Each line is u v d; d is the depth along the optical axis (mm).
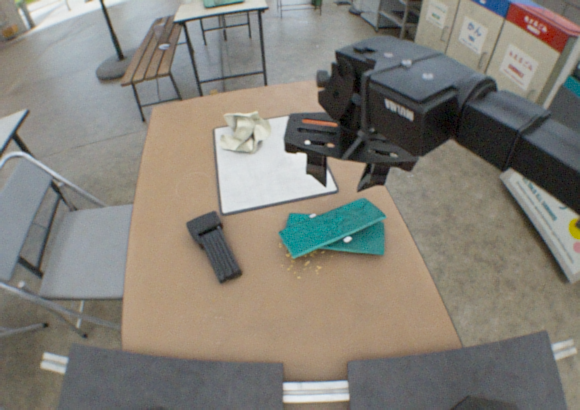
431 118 146
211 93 2179
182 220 616
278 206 636
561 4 1448
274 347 455
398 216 615
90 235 888
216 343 457
